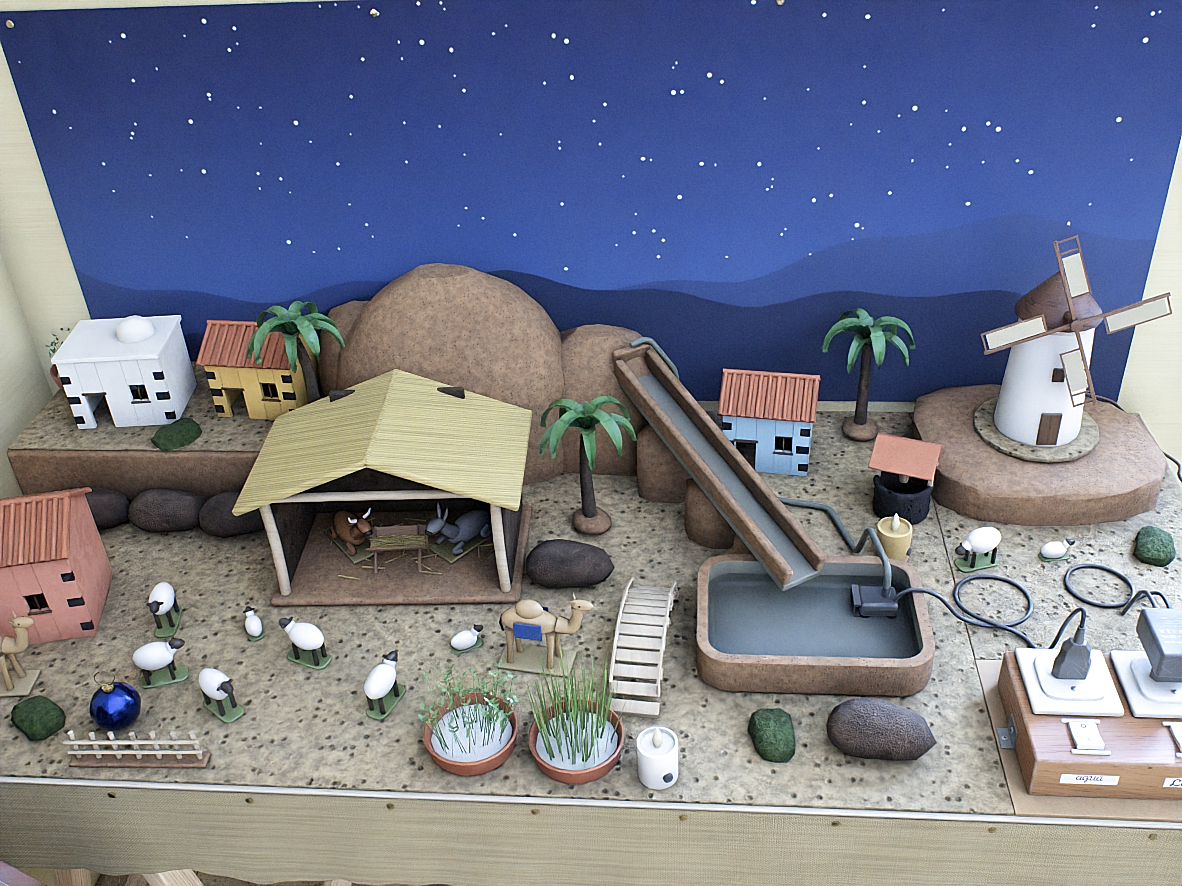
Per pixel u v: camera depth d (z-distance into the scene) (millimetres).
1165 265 1476
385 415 1280
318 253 1568
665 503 1460
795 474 1494
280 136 1479
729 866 1116
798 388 1456
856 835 1074
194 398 1566
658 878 1131
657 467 1432
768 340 1583
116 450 1476
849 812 1066
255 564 1400
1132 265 1476
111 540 1454
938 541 1372
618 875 1135
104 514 1449
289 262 1580
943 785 1080
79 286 1634
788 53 1366
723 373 1483
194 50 1426
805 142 1424
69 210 1565
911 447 1362
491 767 1115
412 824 1122
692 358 1609
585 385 1463
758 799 1077
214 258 1587
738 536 1322
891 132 1408
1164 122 1373
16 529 1248
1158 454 1411
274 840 1155
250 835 1149
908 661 1150
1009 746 1112
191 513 1439
